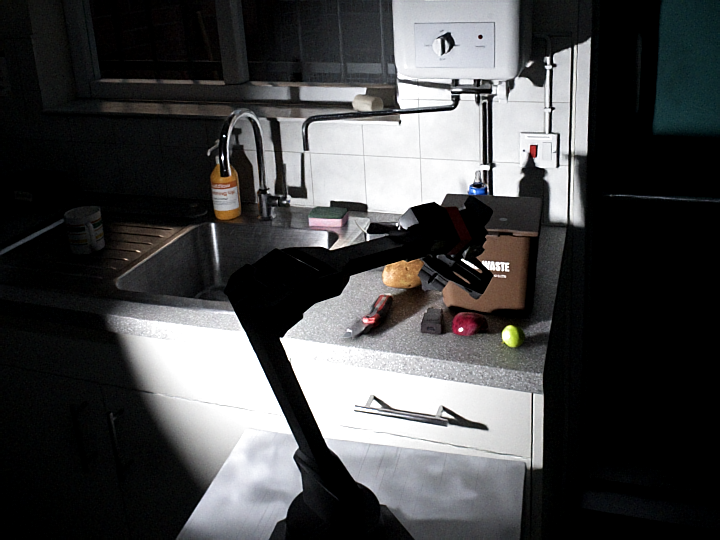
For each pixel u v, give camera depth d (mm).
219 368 1343
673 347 1881
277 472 1095
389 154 1758
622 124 1768
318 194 1851
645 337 1897
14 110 2088
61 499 1596
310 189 1854
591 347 1952
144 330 1334
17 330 1487
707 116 1703
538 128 1626
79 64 2142
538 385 1112
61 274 1545
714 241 1775
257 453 1138
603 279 1890
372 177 1789
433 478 1068
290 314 741
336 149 1800
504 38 1395
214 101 2034
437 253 953
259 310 743
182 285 1713
